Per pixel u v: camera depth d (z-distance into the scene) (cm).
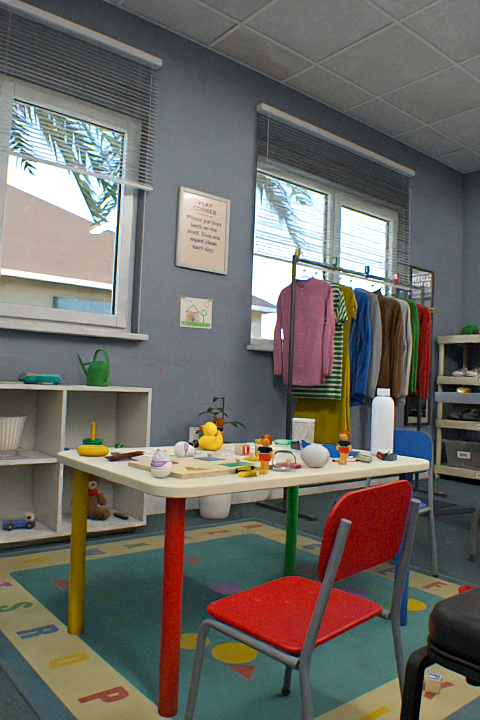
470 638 70.9
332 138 405.2
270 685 139.8
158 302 322.5
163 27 323.9
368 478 244.6
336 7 300.2
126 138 316.3
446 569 238.5
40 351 280.3
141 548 251.3
